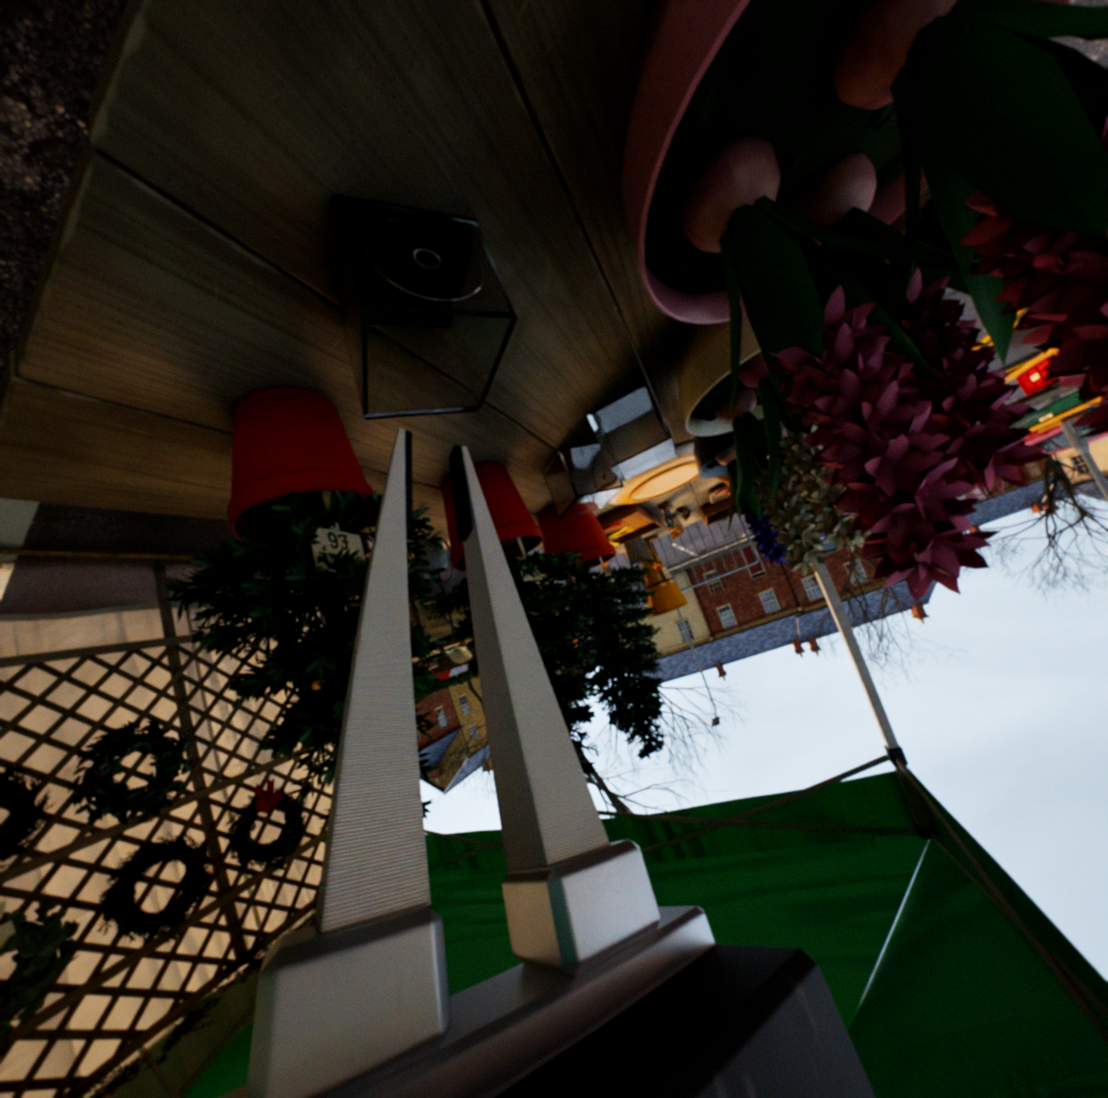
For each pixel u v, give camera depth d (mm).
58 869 1171
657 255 184
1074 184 72
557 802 54
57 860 1177
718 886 1582
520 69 143
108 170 127
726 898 1518
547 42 138
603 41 142
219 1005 1436
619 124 174
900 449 119
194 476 307
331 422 273
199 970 1438
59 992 1071
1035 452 135
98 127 116
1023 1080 704
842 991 1115
